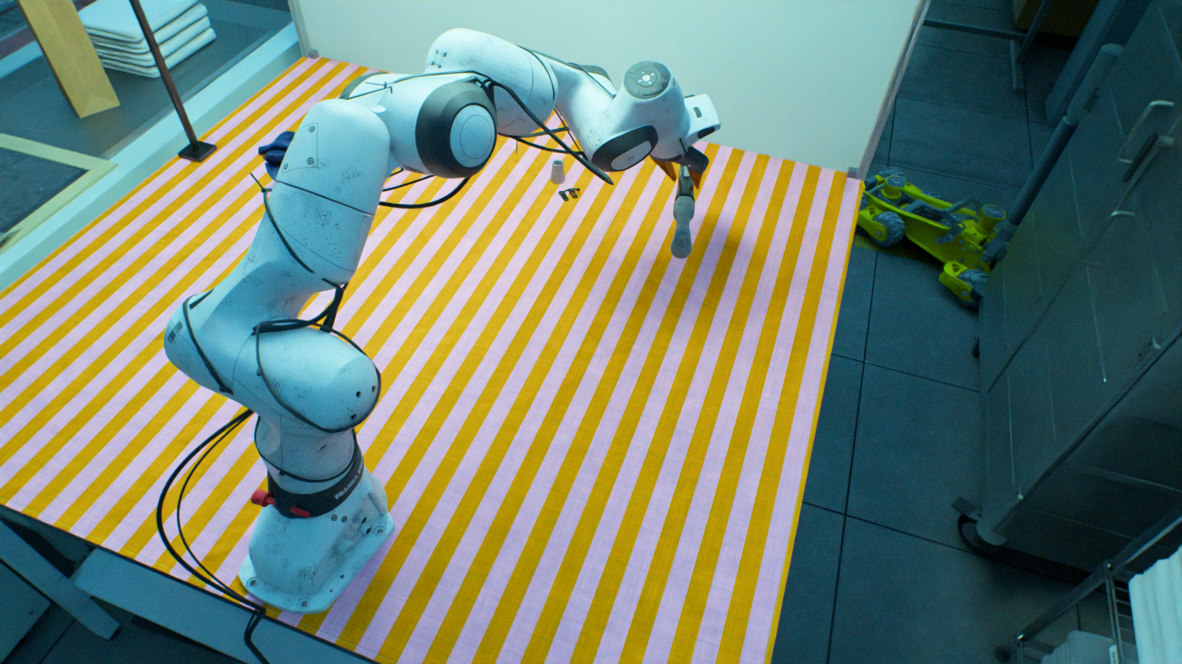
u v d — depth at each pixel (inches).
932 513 83.03
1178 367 52.87
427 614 38.87
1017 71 147.44
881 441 89.34
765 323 53.28
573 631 38.43
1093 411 58.83
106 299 53.59
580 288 55.29
